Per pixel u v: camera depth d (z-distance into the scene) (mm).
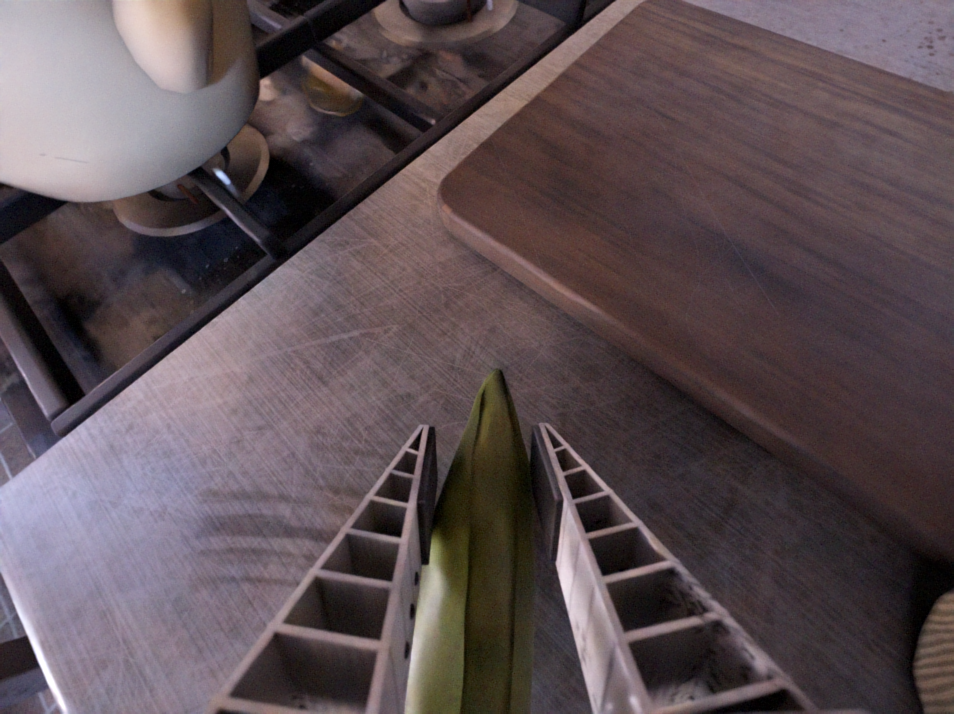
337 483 132
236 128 198
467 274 162
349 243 173
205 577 123
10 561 129
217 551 126
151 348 175
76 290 222
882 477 108
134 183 180
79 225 242
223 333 158
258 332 157
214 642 116
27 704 851
